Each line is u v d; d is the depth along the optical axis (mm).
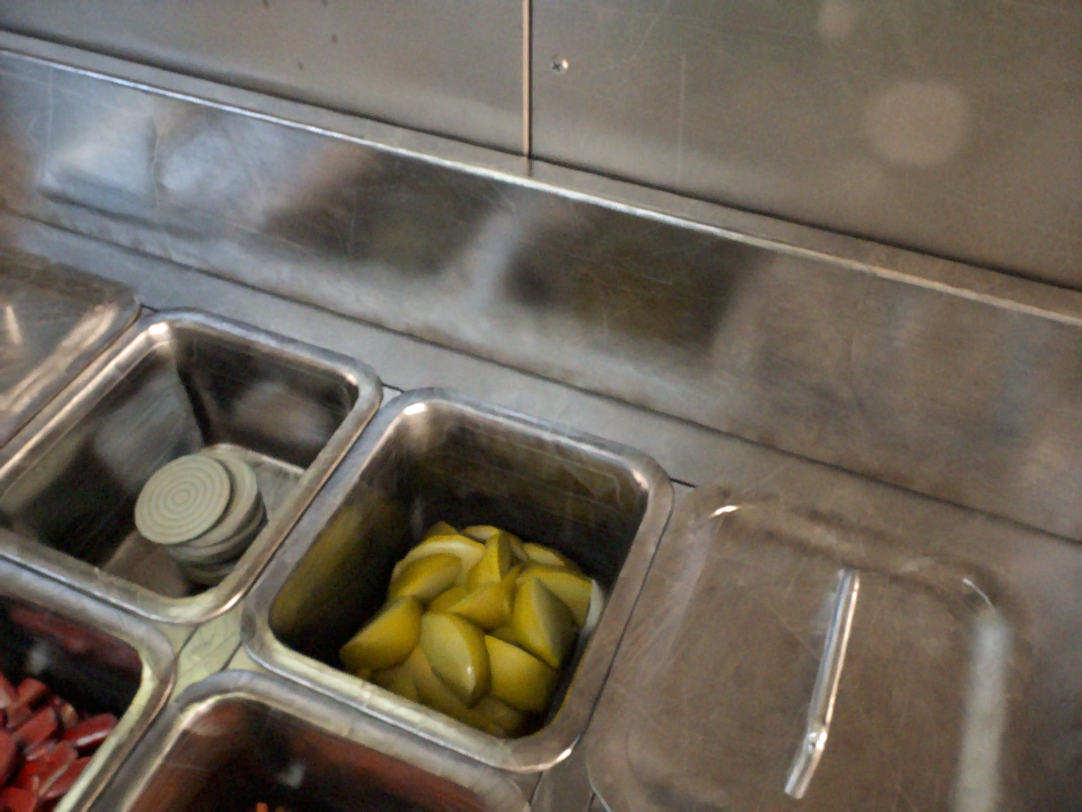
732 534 438
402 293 504
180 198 523
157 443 556
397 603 466
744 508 445
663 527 437
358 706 378
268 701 379
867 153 367
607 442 471
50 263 564
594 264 434
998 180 353
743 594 416
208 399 571
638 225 408
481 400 491
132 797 353
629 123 400
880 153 365
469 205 440
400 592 476
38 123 527
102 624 402
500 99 418
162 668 388
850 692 385
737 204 407
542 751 365
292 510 443
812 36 344
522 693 442
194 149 490
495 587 468
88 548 524
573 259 437
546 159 431
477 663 441
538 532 528
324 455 465
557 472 487
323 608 456
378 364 513
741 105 374
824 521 438
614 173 421
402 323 522
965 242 376
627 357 469
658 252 414
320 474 457
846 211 388
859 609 411
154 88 472
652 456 470
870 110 355
